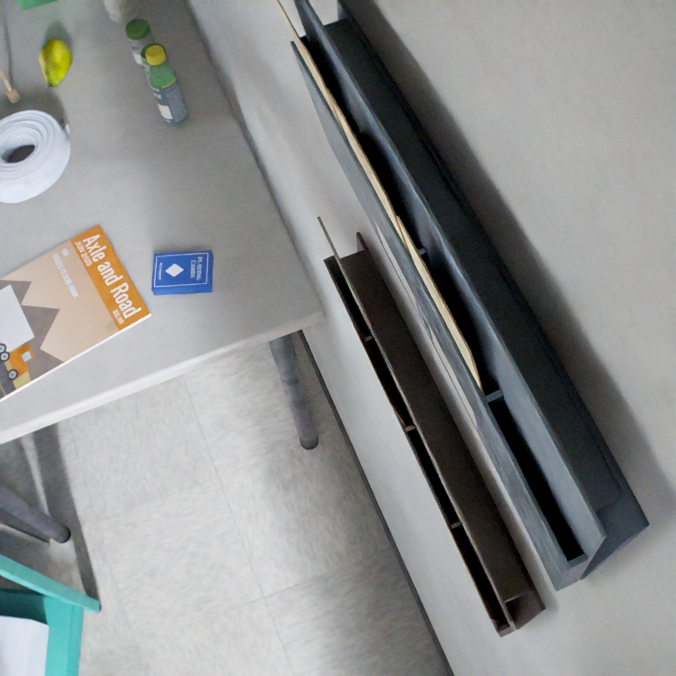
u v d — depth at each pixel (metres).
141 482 1.935
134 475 1.944
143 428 1.996
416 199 0.423
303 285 1.293
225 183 1.390
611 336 0.354
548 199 0.364
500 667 0.997
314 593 1.801
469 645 1.208
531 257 0.411
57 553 1.866
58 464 1.965
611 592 0.476
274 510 1.890
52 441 1.992
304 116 0.870
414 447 0.808
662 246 0.284
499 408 0.462
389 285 0.781
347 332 1.199
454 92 0.423
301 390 1.650
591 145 0.306
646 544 0.397
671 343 0.303
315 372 2.037
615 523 0.419
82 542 1.876
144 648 1.761
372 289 0.794
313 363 1.989
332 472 1.923
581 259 0.354
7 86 1.477
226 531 1.873
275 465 1.938
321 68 0.579
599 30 0.266
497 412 0.467
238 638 1.764
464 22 0.373
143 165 1.418
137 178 1.406
